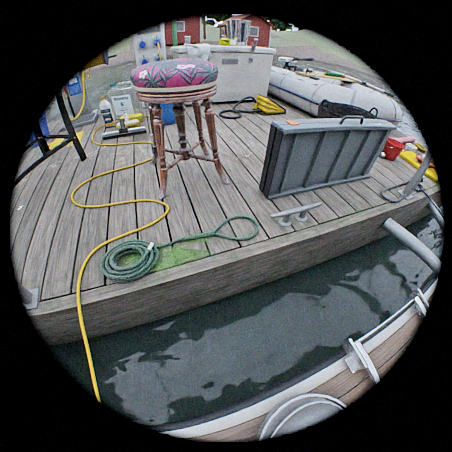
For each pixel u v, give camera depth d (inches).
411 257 48.56
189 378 30.76
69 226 30.19
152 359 32.47
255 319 38.07
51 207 33.31
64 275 24.17
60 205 33.70
